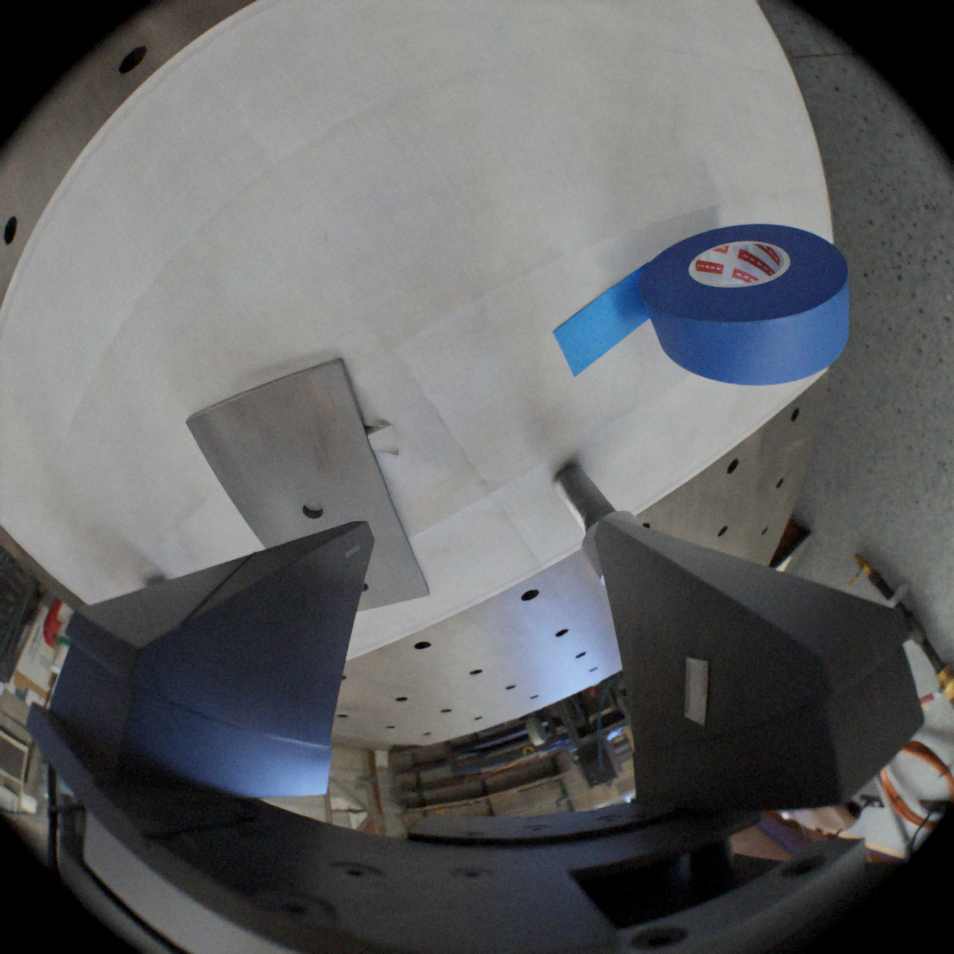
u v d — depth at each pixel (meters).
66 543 0.115
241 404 0.110
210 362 0.102
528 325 0.128
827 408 0.338
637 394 0.161
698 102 0.064
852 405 0.281
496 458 0.164
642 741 0.058
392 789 3.578
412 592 0.200
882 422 0.229
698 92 0.060
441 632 0.253
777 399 0.194
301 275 0.096
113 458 0.105
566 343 0.136
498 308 0.121
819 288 0.052
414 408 0.139
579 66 0.058
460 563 0.204
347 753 3.504
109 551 0.132
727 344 0.078
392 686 0.305
